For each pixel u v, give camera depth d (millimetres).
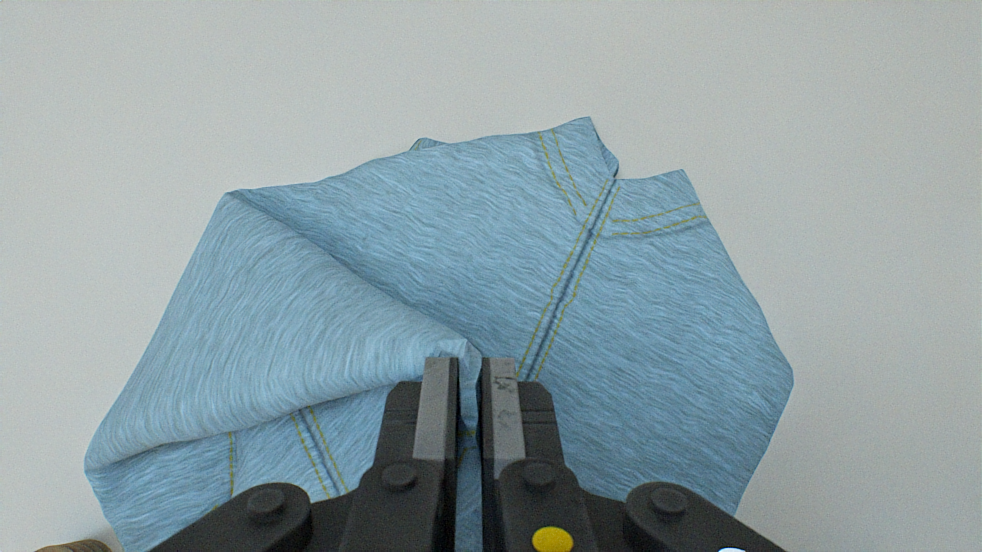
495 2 316
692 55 313
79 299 272
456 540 155
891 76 315
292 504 104
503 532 102
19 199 282
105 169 287
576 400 252
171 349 214
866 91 312
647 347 258
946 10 326
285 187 280
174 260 278
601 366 255
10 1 306
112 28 304
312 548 103
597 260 270
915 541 261
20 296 271
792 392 274
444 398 133
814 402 273
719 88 309
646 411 253
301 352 175
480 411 156
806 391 274
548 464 113
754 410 253
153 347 227
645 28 316
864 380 276
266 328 189
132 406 214
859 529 261
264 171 289
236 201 249
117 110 294
